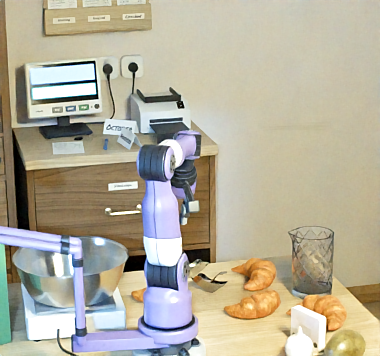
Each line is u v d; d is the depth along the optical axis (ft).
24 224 13.061
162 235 6.857
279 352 7.479
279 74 14.122
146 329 7.099
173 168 6.761
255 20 13.863
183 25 13.679
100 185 12.482
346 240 14.960
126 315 8.130
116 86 13.699
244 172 14.371
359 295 15.205
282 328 7.847
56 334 7.691
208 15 13.715
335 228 14.875
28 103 12.987
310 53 14.138
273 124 14.284
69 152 12.389
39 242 6.828
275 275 8.605
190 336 7.101
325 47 14.161
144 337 7.067
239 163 14.323
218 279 8.756
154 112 12.997
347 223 14.895
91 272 8.218
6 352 7.565
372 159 14.726
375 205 14.917
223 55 13.893
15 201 12.571
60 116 13.245
